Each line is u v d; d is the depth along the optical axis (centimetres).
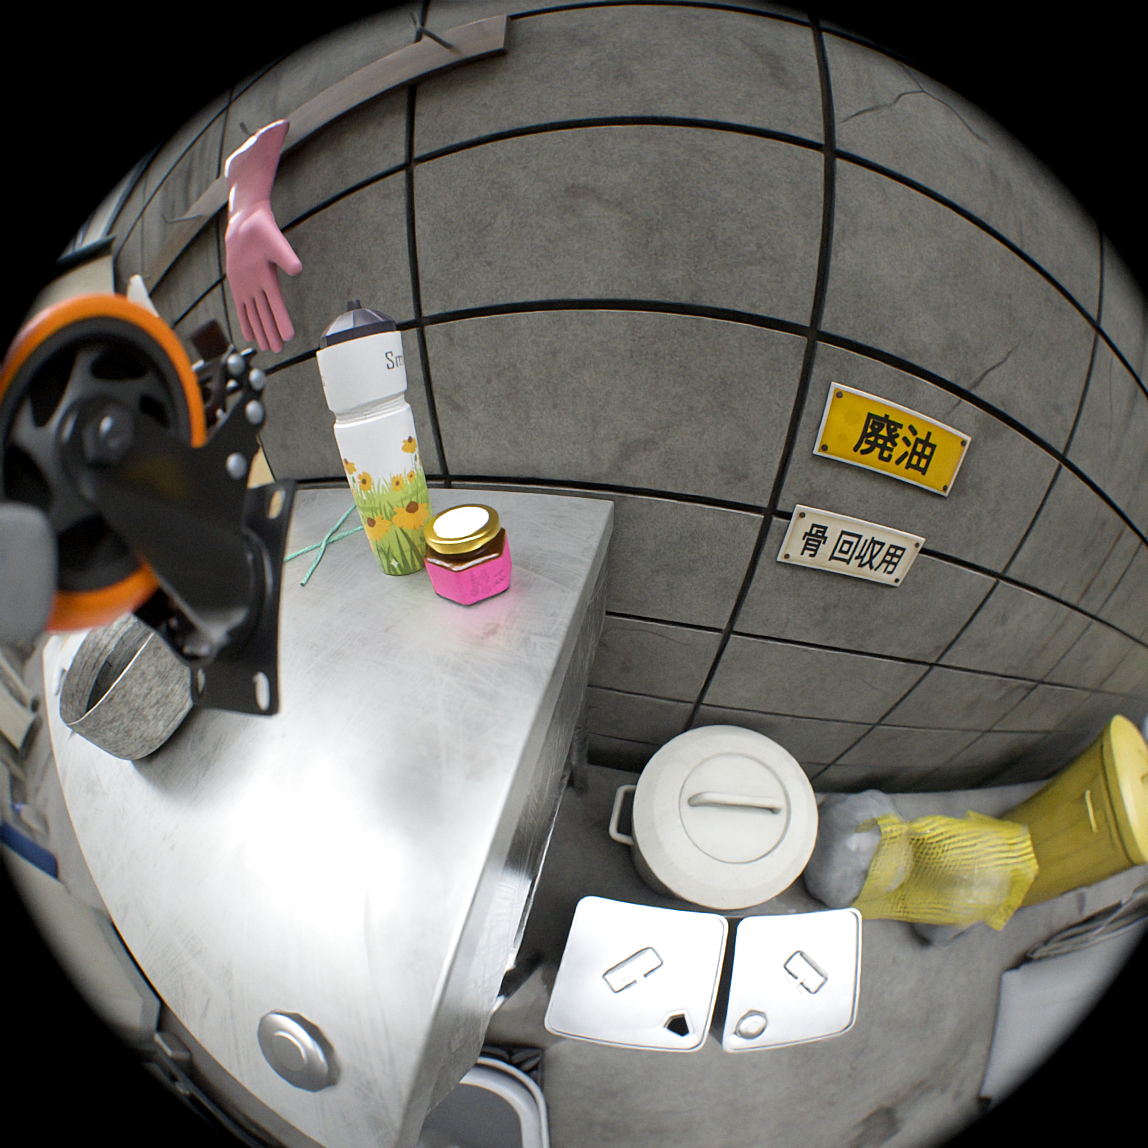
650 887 72.6
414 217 21.0
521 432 37.3
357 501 24.4
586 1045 43.6
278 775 15.8
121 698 10.4
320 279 24.7
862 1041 31.4
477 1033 14.0
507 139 14.2
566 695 29.9
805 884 68.7
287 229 19.0
